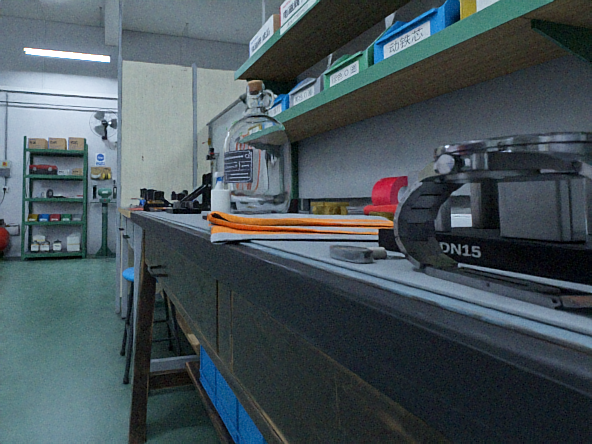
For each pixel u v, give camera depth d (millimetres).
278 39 934
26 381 1430
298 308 153
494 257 141
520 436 71
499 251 139
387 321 105
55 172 4580
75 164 4989
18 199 4784
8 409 1236
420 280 120
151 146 2416
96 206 5033
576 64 515
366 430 158
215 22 5037
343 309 124
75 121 5016
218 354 371
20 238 4767
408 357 98
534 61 529
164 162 2433
